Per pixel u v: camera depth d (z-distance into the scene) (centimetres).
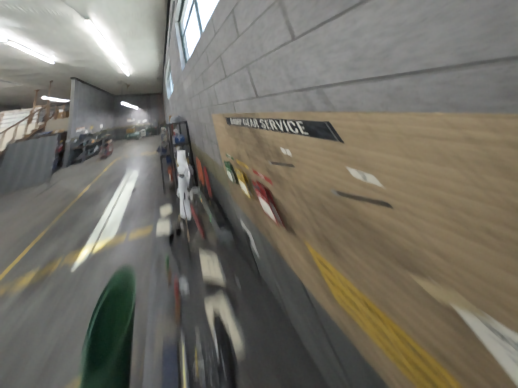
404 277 38.8
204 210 126.2
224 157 97.7
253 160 68.0
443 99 30.7
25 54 471.3
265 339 73.2
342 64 37.9
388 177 35.1
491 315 33.4
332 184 42.5
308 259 56.0
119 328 127.0
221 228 104.5
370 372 54.1
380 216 37.8
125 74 695.1
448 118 29.6
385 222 37.6
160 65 602.5
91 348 117.4
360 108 36.7
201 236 105.3
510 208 29.0
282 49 49.3
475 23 29.0
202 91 132.1
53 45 416.8
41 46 422.5
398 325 42.8
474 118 28.5
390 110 34.1
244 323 75.6
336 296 52.1
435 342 39.4
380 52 34.1
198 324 75.3
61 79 709.5
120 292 130.8
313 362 71.3
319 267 53.4
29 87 757.6
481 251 31.5
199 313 77.5
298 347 73.0
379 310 44.5
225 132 90.9
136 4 275.3
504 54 28.1
